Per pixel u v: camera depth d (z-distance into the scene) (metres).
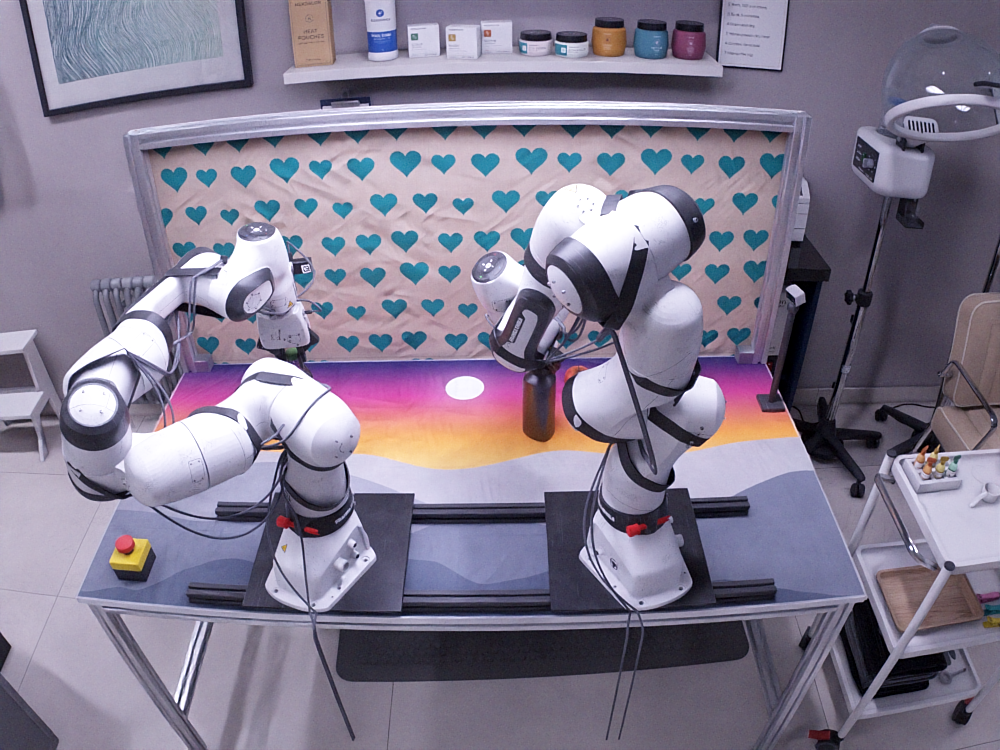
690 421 1.122
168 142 1.520
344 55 2.096
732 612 1.299
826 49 2.099
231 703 1.900
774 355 2.250
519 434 1.693
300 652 2.054
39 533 2.383
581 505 1.463
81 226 2.426
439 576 1.369
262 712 1.884
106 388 0.953
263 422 1.146
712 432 1.140
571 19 2.071
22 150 2.228
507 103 1.526
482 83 2.191
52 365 2.795
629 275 0.875
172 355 2.778
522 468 1.603
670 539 1.275
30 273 2.530
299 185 1.639
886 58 2.101
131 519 1.471
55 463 2.692
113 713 1.833
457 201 1.672
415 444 1.669
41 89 2.081
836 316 2.705
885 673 1.495
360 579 1.317
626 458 1.211
